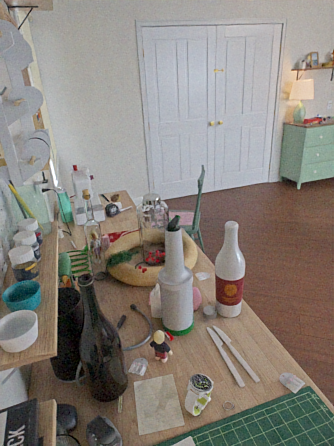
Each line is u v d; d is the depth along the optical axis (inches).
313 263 103.34
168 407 25.32
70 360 26.88
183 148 155.82
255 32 143.89
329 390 62.61
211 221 137.43
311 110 170.12
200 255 46.29
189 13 132.01
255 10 139.89
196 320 34.11
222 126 157.62
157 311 34.38
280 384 26.59
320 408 24.40
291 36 149.91
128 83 135.61
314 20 150.27
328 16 151.66
